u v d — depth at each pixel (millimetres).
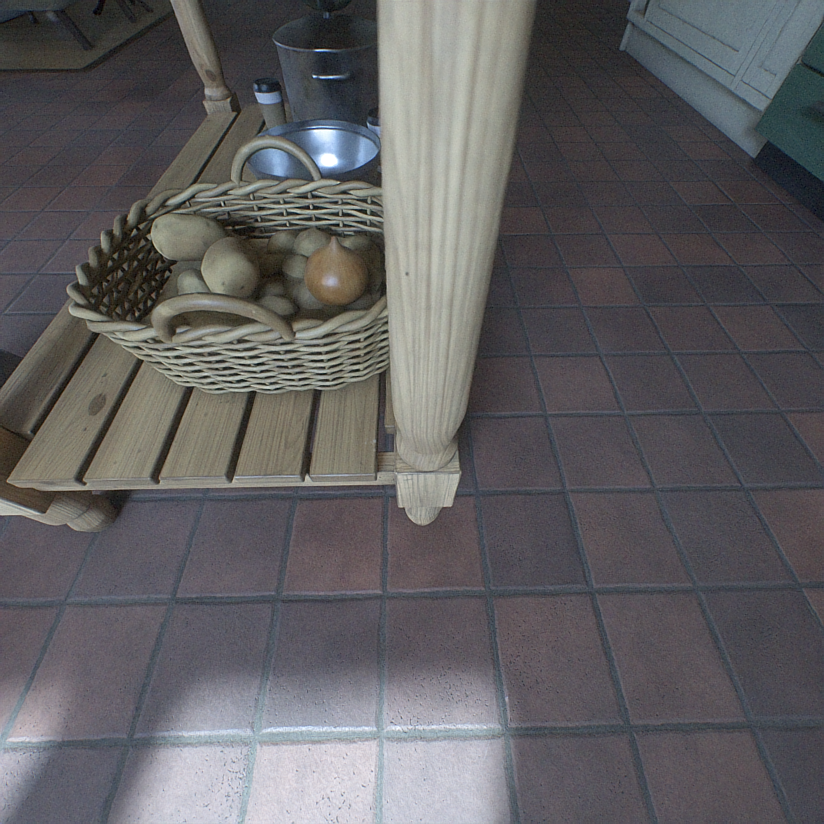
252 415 467
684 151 1404
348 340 404
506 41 124
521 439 703
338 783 440
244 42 2247
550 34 2356
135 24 2495
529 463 675
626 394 762
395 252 194
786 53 1208
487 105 136
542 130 1513
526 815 426
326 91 757
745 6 1349
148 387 492
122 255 467
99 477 420
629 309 907
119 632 526
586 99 1711
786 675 499
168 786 439
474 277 199
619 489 647
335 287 400
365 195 522
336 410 471
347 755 454
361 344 411
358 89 766
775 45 1243
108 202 1191
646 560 581
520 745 459
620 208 1172
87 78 1872
